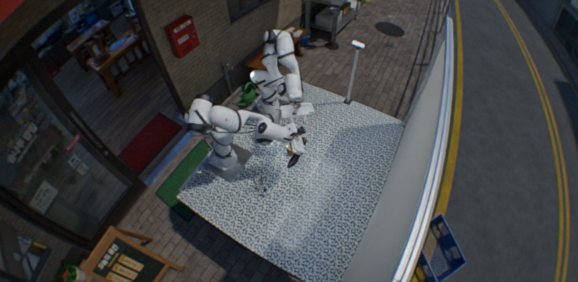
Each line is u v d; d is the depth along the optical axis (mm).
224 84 2940
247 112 1271
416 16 4921
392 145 1804
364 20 4603
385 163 1712
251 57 3092
